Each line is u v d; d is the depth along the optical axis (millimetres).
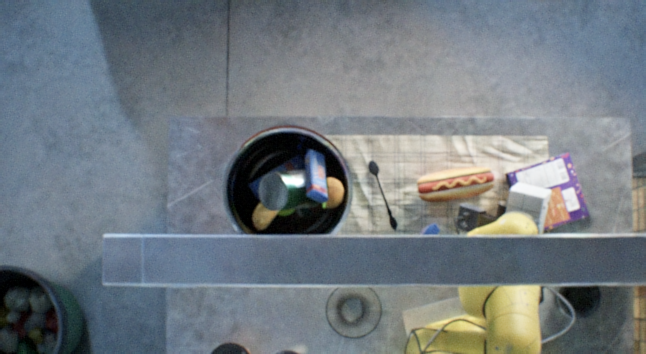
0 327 2766
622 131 2071
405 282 1422
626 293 2037
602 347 2026
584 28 2891
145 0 2896
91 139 2854
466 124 2072
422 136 2068
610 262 1425
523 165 2062
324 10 2893
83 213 2833
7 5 2894
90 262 2819
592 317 2032
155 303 2807
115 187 2840
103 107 2864
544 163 2025
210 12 2892
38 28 2887
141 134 2856
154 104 2865
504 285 1423
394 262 1425
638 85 2874
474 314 1612
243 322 2030
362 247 1427
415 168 2061
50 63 2876
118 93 2868
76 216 2832
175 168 2061
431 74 2875
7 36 2885
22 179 2842
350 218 2050
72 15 2891
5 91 2868
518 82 2874
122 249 1425
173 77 2873
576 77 2876
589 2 2899
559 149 2067
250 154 1981
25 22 2889
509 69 2877
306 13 2892
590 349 2025
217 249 1426
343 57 2880
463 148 2065
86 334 2798
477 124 2072
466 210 1785
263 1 2896
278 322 2030
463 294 1619
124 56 2879
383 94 2869
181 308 2032
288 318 2031
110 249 1425
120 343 2796
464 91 2871
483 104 2867
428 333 1722
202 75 2873
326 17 2891
